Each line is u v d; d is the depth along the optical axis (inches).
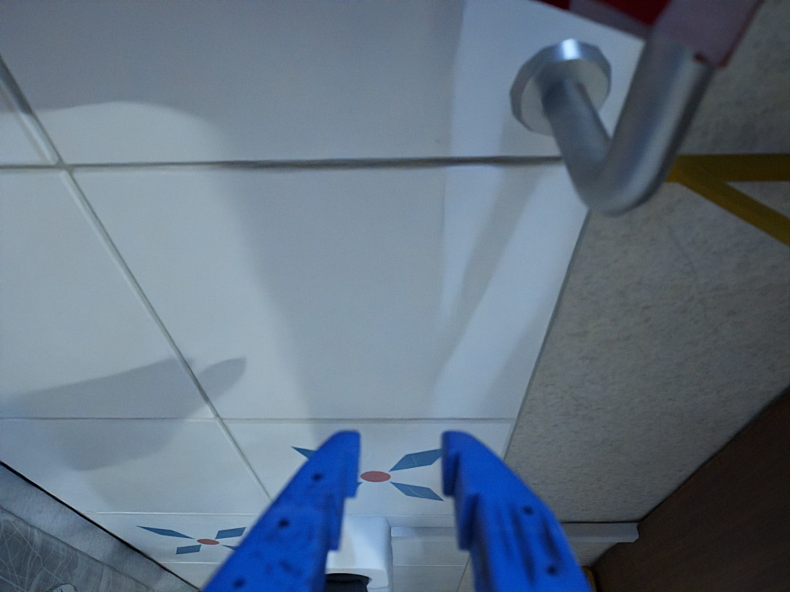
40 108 4.92
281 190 5.65
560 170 5.40
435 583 21.19
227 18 4.27
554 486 12.95
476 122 4.98
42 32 4.37
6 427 10.38
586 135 3.88
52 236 6.23
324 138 5.14
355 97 4.80
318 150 5.25
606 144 3.80
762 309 7.41
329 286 6.88
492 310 7.22
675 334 7.91
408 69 4.59
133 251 6.41
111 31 4.36
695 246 6.46
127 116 4.98
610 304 7.37
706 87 2.63
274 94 4.79
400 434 10.33
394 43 4.41
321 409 9.56
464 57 4.50
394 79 4.66
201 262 6.55
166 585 20.17
